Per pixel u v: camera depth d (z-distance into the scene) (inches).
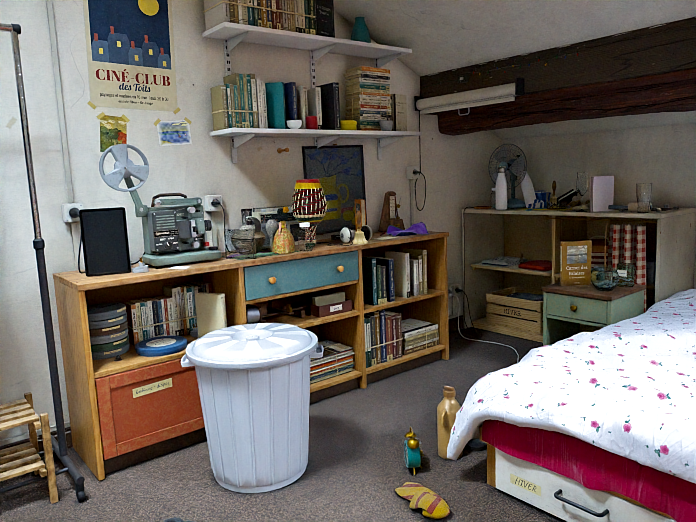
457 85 126.88
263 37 102.25
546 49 109.64
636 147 129.37
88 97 89.88
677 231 115.72
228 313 97.39
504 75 117.38
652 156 126.96
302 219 105.24
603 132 134.75
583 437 60.17
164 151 98.19
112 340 86.70
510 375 71.15
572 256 110.16
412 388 111.48
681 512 55.81
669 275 115.05
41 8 84.81
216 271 99.00
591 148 137.45
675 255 116.08
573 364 74.61
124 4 92.06
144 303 93.01
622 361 73.50
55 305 89.38
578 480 63.99
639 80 97.08
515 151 140.25
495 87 116.58
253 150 108.95
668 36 92.93
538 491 69.18
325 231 120.73
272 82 110.32
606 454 61.39
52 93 86.66
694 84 96.51
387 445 88.55
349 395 109.27
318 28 107.71
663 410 59.58
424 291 122.88
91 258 83.32
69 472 77.69
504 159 143.88
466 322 151.88
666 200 125.81
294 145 114.66
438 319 127.60
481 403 70.56
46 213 87.50
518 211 134.65
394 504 72.71
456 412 82.27
